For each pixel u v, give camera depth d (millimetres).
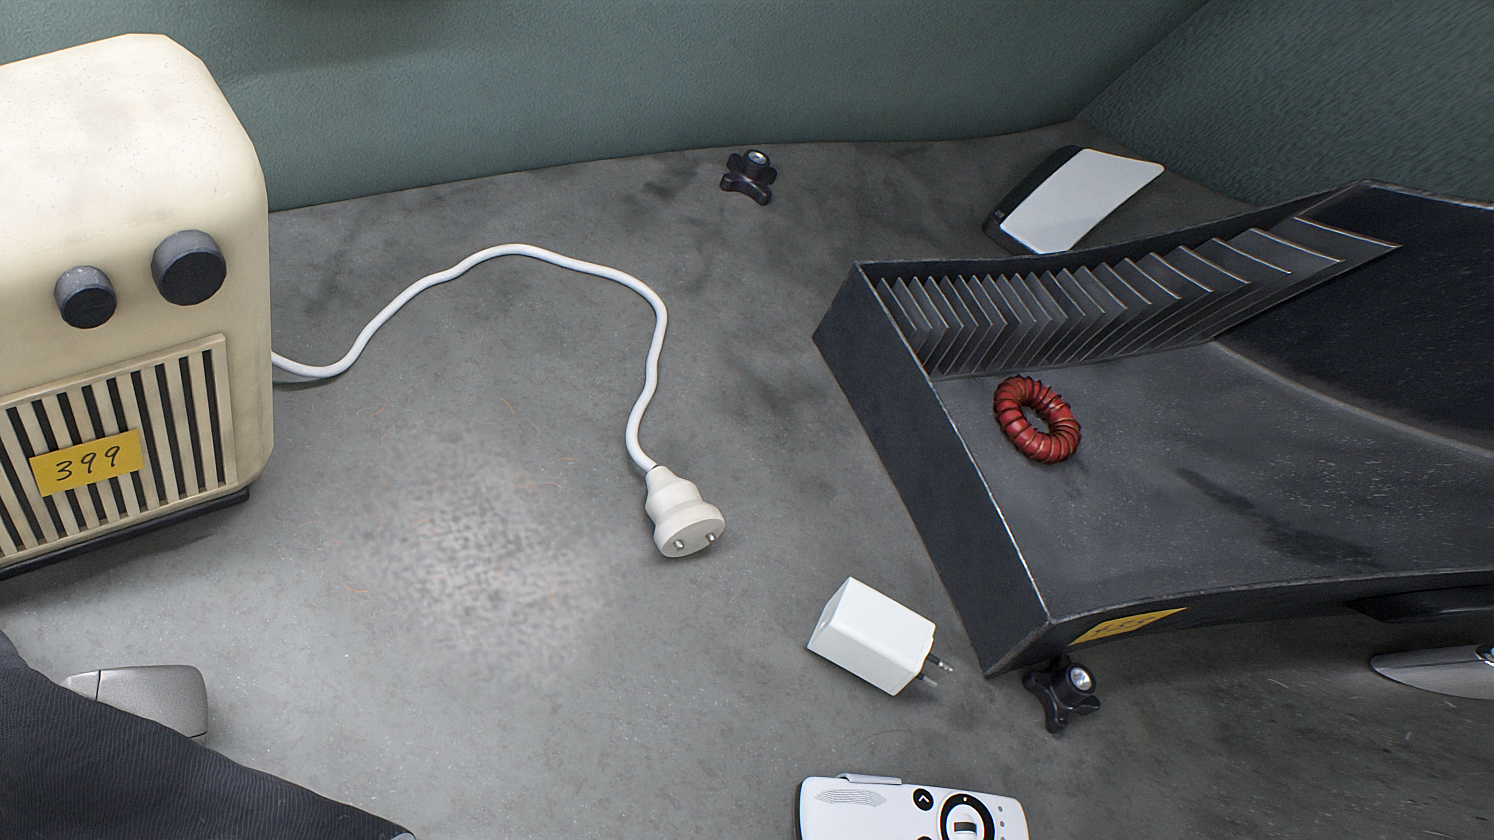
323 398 584
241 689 492
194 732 444
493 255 635
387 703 487
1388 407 563
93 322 363
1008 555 455
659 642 502
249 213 367
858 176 690
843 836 430
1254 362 591
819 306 619
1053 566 518
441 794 464
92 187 343
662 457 560
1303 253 560
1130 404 580
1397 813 453
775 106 676
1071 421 547
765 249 644
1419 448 554
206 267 361
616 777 467
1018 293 563
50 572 526
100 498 473
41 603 517
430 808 461
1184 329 582
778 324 610
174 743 422
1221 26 687
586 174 680
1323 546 523
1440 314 553
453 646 502
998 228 651
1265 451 557
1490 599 458
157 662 499
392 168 661
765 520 538
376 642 504
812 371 591
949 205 681
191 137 352
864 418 565
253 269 390
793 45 624
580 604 513
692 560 526
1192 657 491
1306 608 482
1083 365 597
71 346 383
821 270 636
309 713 485
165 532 538
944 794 435
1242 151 677
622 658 498
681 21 597
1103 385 588
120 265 358
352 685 492
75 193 342
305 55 572
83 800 424
